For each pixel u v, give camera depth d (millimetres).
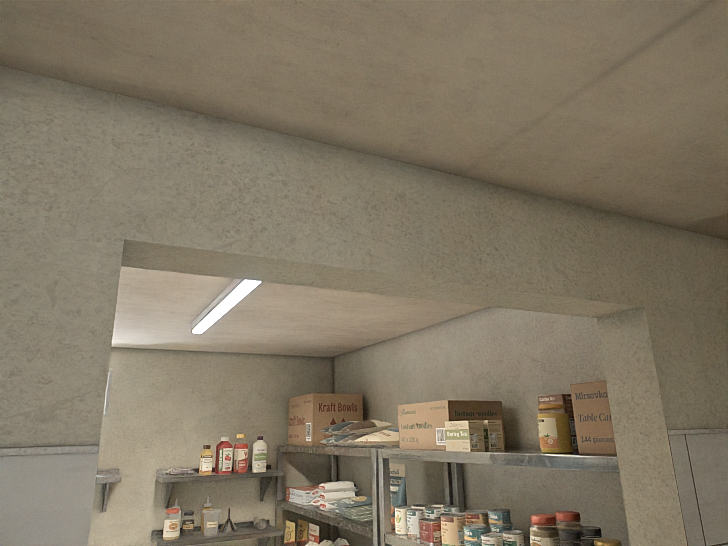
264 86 694
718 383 1136
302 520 3650
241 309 2580
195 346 3612
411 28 600
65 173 646
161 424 3574
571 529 1624
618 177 968
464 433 2036
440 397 2937
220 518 3585
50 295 604
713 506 1020
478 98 729
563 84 703
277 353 4001
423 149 857
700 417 1077
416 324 3032
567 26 602
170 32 598
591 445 1600
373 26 595
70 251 625
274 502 3772
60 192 638
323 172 818
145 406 3559
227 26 591
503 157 888
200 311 2603
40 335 589
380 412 3508
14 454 546
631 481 1073
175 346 3595
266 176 771
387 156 877
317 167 816
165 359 3696
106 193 662
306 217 783
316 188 805
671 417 1037
